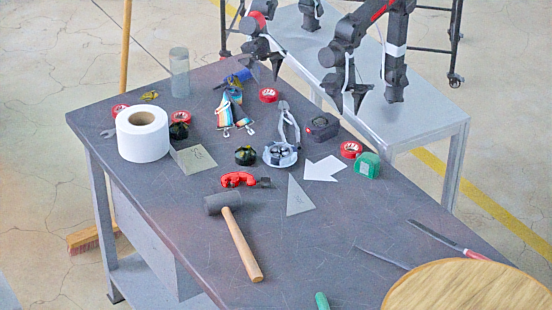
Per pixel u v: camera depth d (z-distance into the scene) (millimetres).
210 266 2207
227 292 2133
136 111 2577
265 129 2689
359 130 2787
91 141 2635
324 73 2982
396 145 2675
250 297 2120
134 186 2462
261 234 2306
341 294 2130
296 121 2725
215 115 2749
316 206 2399
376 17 2520
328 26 3253
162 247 2663
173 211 2377
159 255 2718
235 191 2364
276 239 2291
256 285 2154
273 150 2543
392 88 2805
